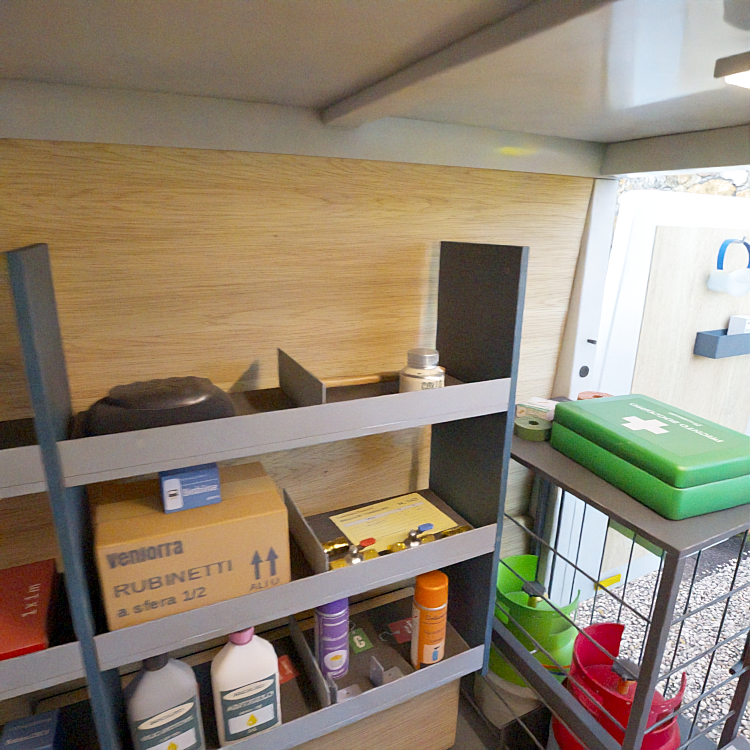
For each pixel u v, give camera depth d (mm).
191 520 736
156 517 741
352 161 912
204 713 921
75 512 684
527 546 1496
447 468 1085
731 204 1498
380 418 778
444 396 819
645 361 1503
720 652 2207
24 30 487
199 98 761
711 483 764
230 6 436
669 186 3279
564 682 1112
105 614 771
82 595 651
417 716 1124
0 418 813
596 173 1152
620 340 1437
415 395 794
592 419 916
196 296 879
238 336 937
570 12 386
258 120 805
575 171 1125
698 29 462
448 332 1025
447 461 1082
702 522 761
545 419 1132
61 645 657
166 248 832
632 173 1078
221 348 931
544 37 428
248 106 793
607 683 1062
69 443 597
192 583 739
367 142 897
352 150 897
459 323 987
